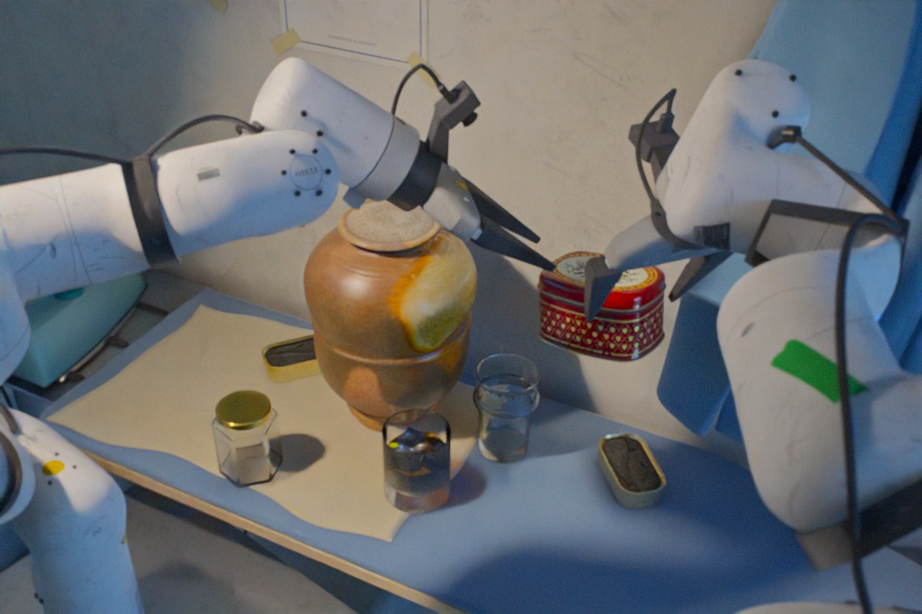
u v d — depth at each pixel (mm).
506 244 903
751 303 554
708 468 1242
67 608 992
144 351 1427
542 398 1350
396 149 856
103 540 960
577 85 1122
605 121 1129
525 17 1109
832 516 465
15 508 881
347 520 1164
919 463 451
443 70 1193
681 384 1125
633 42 1067
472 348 1402
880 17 819
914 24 801
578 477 1227
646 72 1077
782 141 699
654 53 1062
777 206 655
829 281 546
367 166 853
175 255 743
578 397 1358
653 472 1201
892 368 492
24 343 680
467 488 1209
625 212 1177
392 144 854
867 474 453
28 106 1576
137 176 723
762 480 483
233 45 1322
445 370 1202
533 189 1220
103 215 730
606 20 1068
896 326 981
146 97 1446
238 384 1368
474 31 1147
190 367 1397
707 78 1049
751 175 668
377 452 1259
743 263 1018
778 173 672
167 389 1357
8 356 673
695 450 1269
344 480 1218
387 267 1125
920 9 814
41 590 988
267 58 1306
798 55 902
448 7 1147
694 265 937
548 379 1367
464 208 874
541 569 1108
